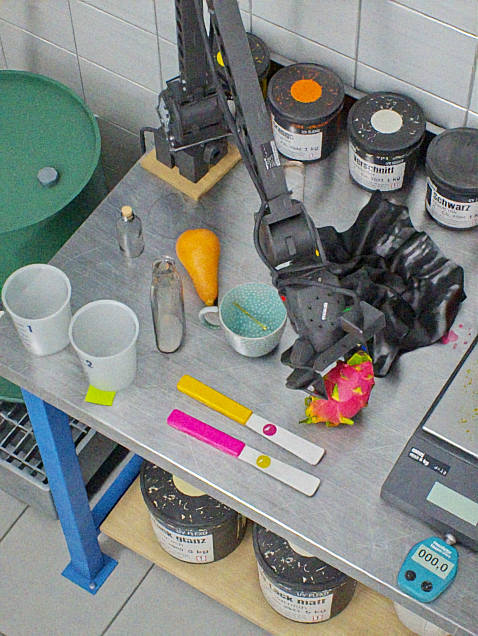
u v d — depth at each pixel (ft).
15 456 9.133
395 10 6.878
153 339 6.884
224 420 6.624
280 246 6.132
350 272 6.828
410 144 7.046
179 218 7.299
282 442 6.524
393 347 6.692
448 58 6.918
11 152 8.135
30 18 8.762
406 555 6.228
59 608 9.236
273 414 6.639
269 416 6.633
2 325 6.943
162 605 9.238
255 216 6.204
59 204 7.916
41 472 9.065
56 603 9.256
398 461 6.316
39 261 8.101
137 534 8.898
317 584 8.010
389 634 8.506
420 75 7.125
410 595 6.108
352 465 6.482
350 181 7.420
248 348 6.657
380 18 6.980
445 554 6.164
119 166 9.494
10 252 7.950
